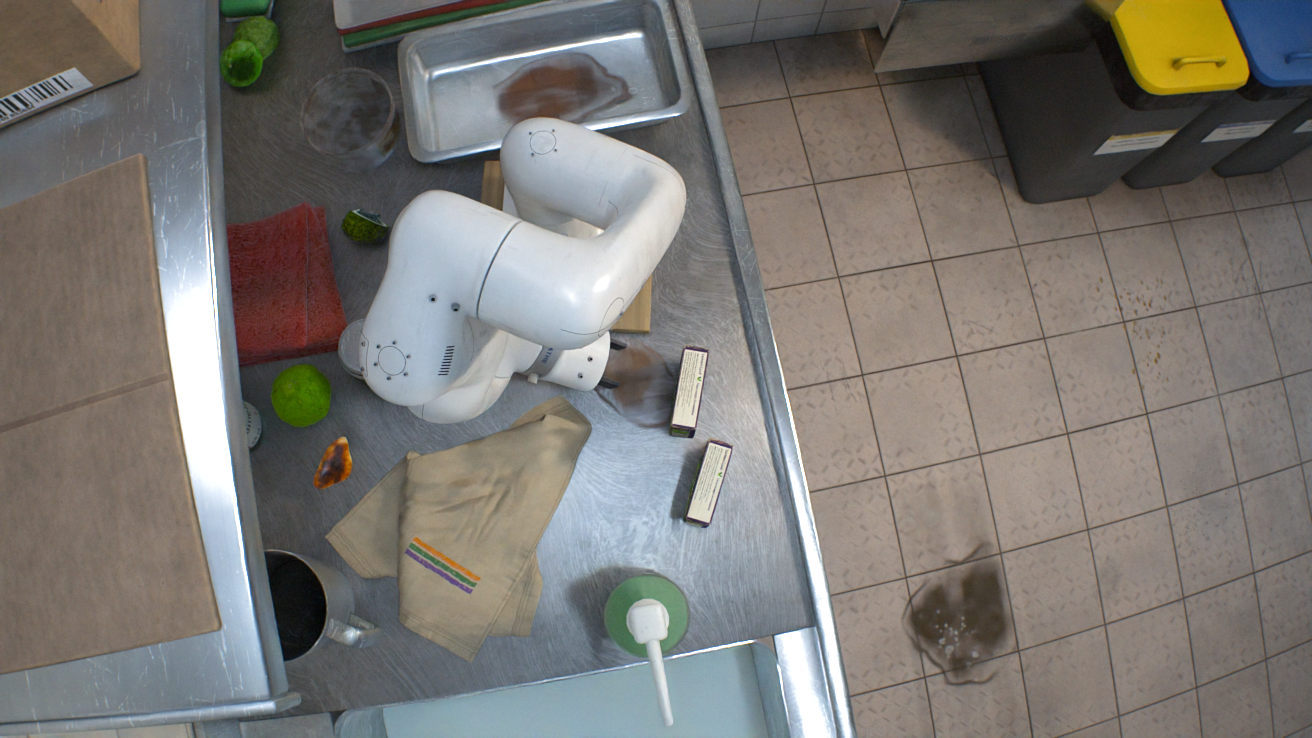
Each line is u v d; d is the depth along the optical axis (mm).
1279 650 1917
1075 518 1980
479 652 1071
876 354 2045
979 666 1929
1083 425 2015
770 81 2155
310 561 987
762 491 1100
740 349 1128
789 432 1104
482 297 703
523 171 870
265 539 1093
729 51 2169
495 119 1179
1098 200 2106
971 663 1931
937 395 2029
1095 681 1917
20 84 507
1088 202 2106
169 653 488
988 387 2031
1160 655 1924
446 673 1067
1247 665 1913
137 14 550
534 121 873
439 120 1180
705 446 1060
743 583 1083
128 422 503
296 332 1113
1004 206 2102
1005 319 2057
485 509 1086
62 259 521
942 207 2102
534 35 1170
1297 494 1981
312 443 1112
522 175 873
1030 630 1940
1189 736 1888
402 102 1186
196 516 498
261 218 1161
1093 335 2050
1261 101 1579
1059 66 1755
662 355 1128
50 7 452
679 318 1135
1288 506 1976
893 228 2093
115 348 511
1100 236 2091
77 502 496
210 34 565
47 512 494
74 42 491
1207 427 2012
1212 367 2037
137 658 487
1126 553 1965
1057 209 2102
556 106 1177
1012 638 1938
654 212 792
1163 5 1482
